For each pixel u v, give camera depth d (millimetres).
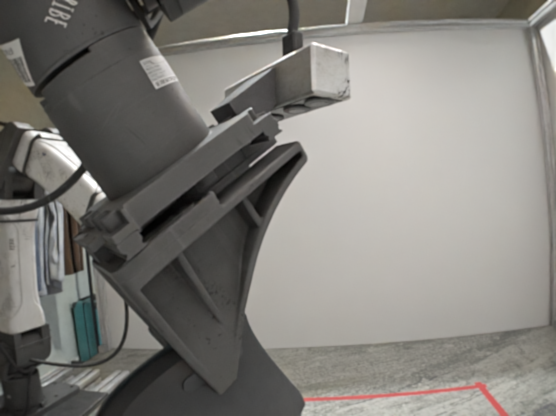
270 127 173
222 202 160
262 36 902
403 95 887
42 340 540
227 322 179
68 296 2504
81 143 150
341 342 905
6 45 136
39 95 157
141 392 160
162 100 154
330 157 905
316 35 890
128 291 137
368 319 899
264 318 923
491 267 870
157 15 182
